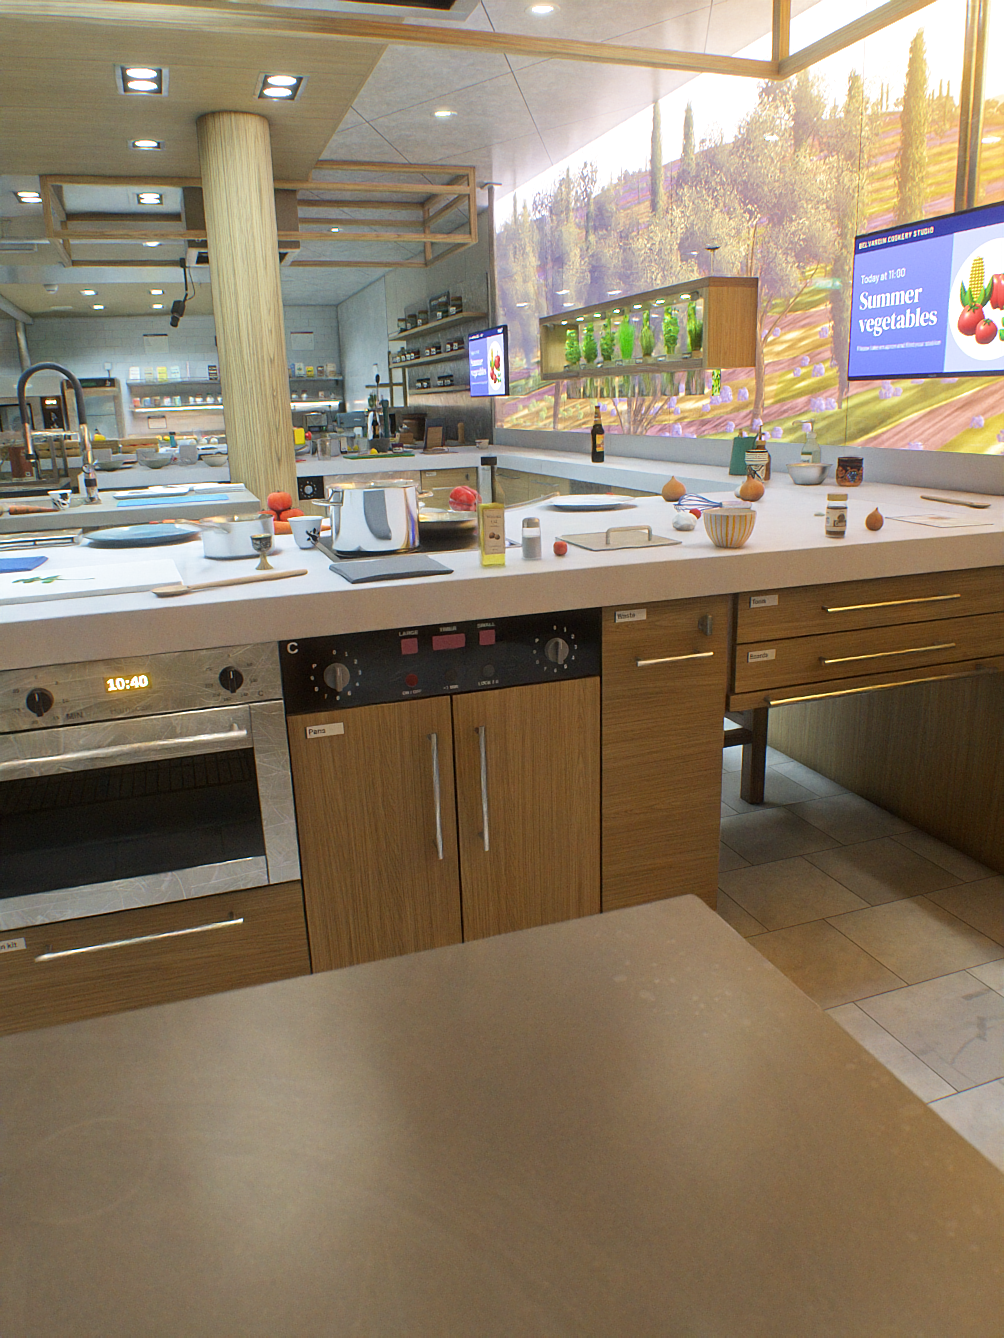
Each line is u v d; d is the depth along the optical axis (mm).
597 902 2026
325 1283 359
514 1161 418
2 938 1632
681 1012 517
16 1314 347
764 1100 449
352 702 1735
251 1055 493
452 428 8197
